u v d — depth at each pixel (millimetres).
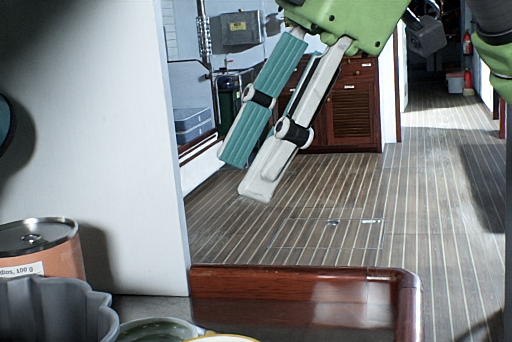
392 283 620
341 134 5444
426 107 7680
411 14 490
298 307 640
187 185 4309
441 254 3054
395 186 4318
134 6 621
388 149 5508
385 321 595
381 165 4951
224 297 674
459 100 8012
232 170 5235
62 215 705
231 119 5274
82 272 589
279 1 489
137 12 622
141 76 638
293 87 5435
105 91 653
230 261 3208
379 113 5301
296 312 630
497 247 3080
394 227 3497
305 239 3436
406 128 6420
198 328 605
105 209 688
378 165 4959
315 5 428
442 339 2270
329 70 442
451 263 2937
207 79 5075
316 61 443
